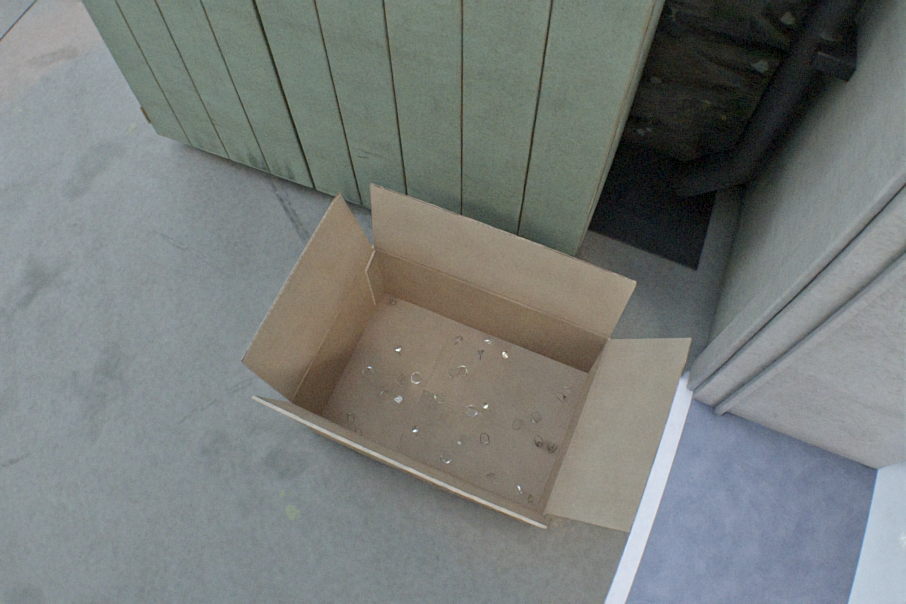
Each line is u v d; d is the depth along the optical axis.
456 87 0.805
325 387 1.065
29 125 1.389
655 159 1.316
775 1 0.894
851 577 0.971
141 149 1.344
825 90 0.877
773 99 0.896
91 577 0.979
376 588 0.987
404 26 0.741
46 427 1.087
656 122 1.251
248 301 1.192
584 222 0.955
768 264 0.921
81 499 1.035
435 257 0.991
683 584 0.982
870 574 0.971
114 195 1.295
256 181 1.302
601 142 0.785
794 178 0.921
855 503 1.025
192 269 1.220
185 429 1.092
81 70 1.457
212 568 0.995
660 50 1.089
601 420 0.892
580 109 0.750
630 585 0.985
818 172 0.807
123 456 1.069
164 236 1.251
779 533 1.010
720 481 1.051
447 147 0.929
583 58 0.677
